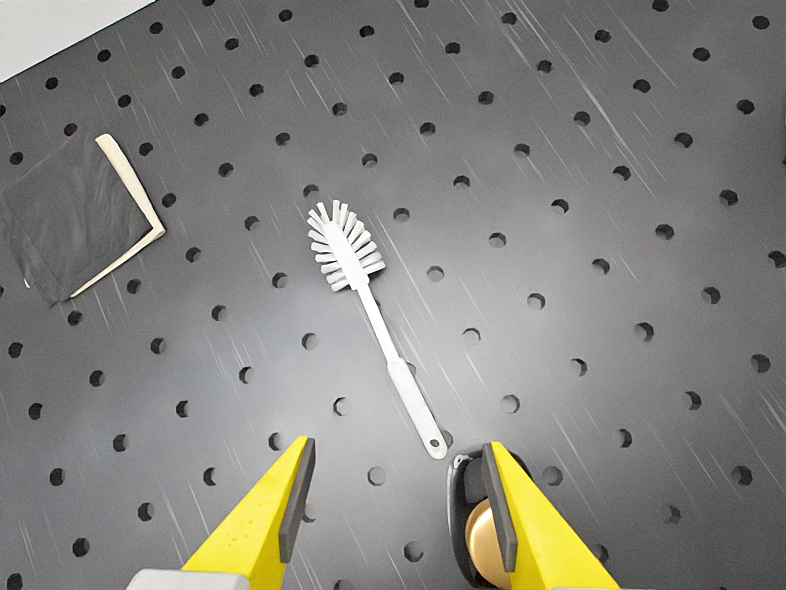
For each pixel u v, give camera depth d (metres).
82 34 0.439
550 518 0.096
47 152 0.422
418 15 0.413
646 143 0.369
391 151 0.389
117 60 0.435
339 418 0.349
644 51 0.385
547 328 0.347
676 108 0.372
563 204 0.372
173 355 0.372
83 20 0.429
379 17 0.417
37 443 0.368
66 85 0.435
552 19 0.399
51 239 0.394
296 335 0.365
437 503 0.331
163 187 0.403
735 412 0.324
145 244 0.389
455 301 0.358
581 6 0.399
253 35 0.426
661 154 0.366
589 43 0.391
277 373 0.361
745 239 0.346
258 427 0.354
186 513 0.346
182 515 0.346
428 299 0.361
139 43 0.437
